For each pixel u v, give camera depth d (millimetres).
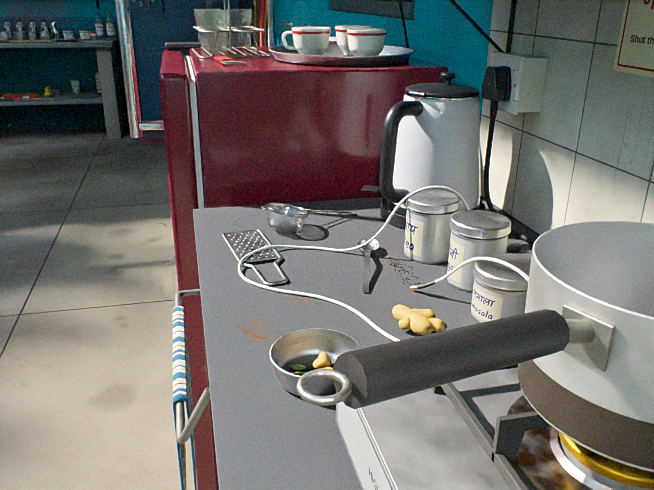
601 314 298
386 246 936
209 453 1374
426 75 1163
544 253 387
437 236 859
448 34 1277
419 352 225
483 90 974
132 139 5154
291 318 726
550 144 939
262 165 1155
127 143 5017
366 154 1194
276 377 593
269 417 556
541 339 265
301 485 480
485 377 466
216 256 894
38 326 2273
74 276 2674
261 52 1398
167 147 1104
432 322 688
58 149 4804
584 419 321
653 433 302
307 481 484
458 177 969
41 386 1929
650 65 724
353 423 451
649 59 725
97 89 5355
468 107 946
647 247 406
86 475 1577
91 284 2603
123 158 4566
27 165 4357
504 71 942
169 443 1692
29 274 2688
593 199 849
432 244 863
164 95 1069
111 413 1809
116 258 2858
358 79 1136
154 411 1820
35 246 2982
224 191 1156
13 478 1565
